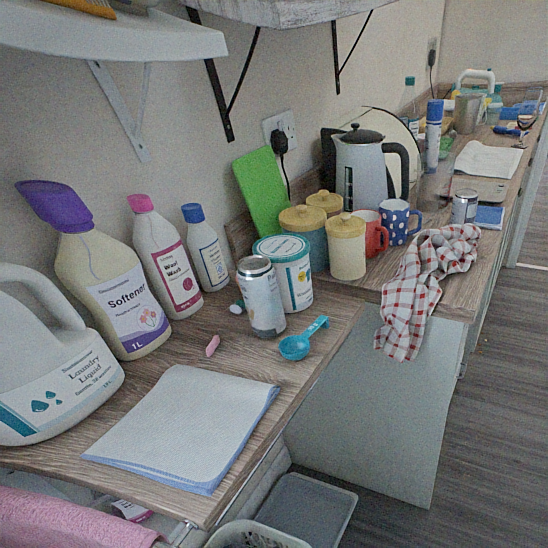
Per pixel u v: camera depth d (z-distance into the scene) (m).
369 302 0.930
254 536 1.246
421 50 1.935
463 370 1.797
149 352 0.737
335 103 1.294
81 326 0.619
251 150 0.974
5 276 0.538
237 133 0.919
